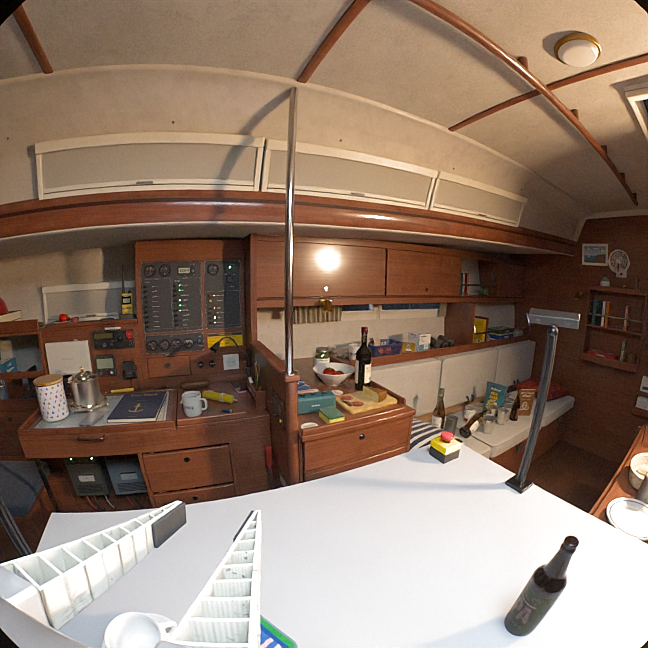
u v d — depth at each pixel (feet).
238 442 3.917
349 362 5.557
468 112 3.124
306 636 1.078
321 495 2.306
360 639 1.059
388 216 4.190
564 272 7.270
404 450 4.032
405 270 6.311
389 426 3.820
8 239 2.233
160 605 1.121
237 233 4.534
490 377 7.309
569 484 5.395
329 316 6.554
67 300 4.339
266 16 1.685
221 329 5.109
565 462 6.282
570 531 1.551
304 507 2.153
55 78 1.610
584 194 5.077
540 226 5.940
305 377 5.238
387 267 6.099
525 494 2.094
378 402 4.085
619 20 0.952
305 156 3.414
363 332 4.549
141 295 4.424
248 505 2.132
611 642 0.627
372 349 6.129
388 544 1.762
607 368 6.182
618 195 4.555
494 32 1.653
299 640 1.050
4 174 1.959
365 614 1.221
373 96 2.990
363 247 5.782
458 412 6.738
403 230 4.401
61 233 2.786
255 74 2.470
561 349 7.514
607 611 0.815
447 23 1.681
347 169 3.706
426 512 2.059
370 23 1.802
